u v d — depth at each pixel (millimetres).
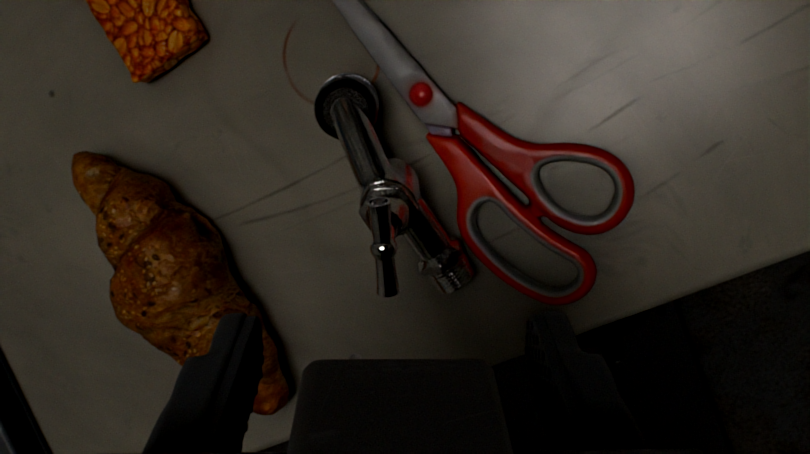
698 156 347
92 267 438
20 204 443
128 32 389
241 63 395
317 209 398
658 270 360
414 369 126
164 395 440
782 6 329
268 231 407
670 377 1041
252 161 402
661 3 341
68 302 446
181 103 407
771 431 1312
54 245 442
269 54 390
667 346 1035
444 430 111
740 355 1304
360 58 379
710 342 1313
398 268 392
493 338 386
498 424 112
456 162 363
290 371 417
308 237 402
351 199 392
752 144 341
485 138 357
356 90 346
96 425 455
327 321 407
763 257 348
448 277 362
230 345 203
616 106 353
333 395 119
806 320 1269
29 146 435
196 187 413
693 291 359
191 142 409
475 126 358
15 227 446
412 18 369
